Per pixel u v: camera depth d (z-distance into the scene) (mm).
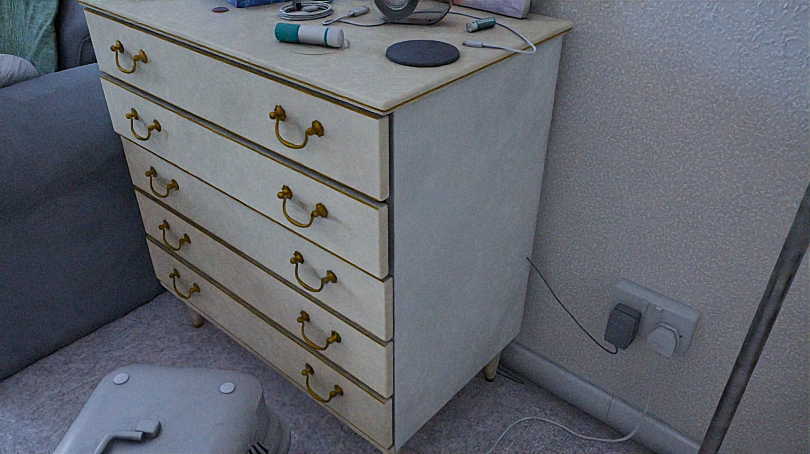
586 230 1190
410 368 1048
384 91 757
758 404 1105
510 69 937
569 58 1067
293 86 835
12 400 1393
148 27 1018
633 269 1158
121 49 1108
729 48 898
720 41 902
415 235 907
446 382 1179
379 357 988
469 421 1352
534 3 1067
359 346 1014
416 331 1016
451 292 1059
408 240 897
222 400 1013
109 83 1198
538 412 1373
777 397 1075
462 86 857
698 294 1092
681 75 957
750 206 971
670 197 1051
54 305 1462
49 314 1463
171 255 1369
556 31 976
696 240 1053
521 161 1077
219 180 1071
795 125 884
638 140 1047
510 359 1463
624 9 972
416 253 927
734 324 1071
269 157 939
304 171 902
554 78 1056
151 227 1386
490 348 1283
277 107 874
